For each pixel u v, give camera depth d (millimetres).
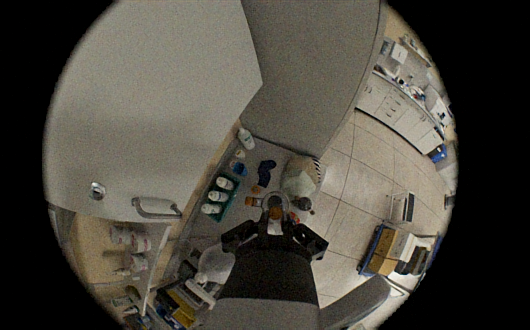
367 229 947
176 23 70
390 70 681
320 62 201
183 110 161
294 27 148
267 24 166
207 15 90
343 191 1255
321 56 185
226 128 276
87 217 112
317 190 590
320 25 114
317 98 310
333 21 89
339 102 270
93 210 58
